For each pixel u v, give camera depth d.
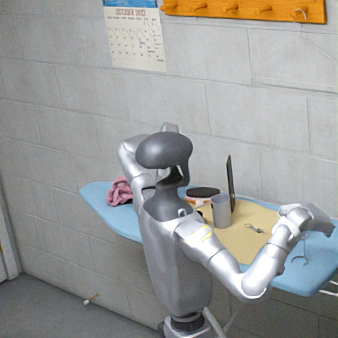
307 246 2.031
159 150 1.712
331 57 2.082
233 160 2.505
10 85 3.246
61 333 3.294
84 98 2.922
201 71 2.444
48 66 3.001
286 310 2.616
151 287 3.120
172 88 2.567
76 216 3.295
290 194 2.391
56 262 3.578
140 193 1.925
